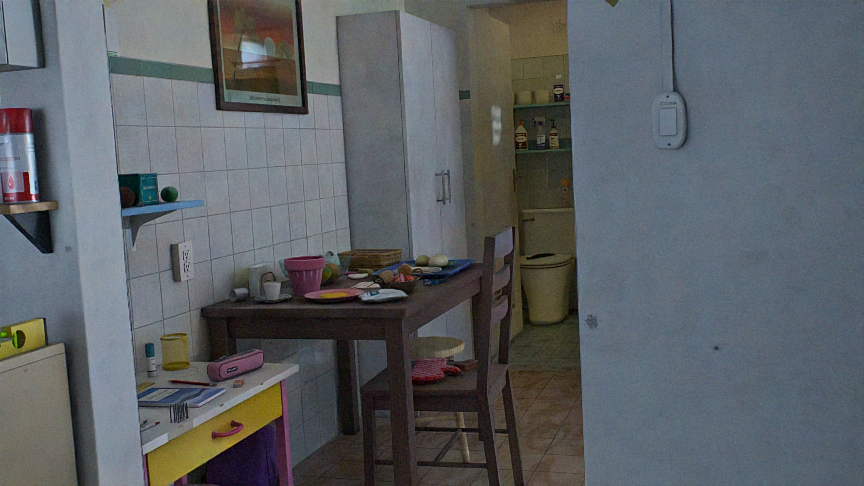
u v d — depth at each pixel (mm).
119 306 1880
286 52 3708
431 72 4511
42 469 1709
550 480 3405
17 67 1707
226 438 2412
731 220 1390
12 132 1695
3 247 1820
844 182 1336
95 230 1815
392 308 2866
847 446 1374
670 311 1433
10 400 1638
